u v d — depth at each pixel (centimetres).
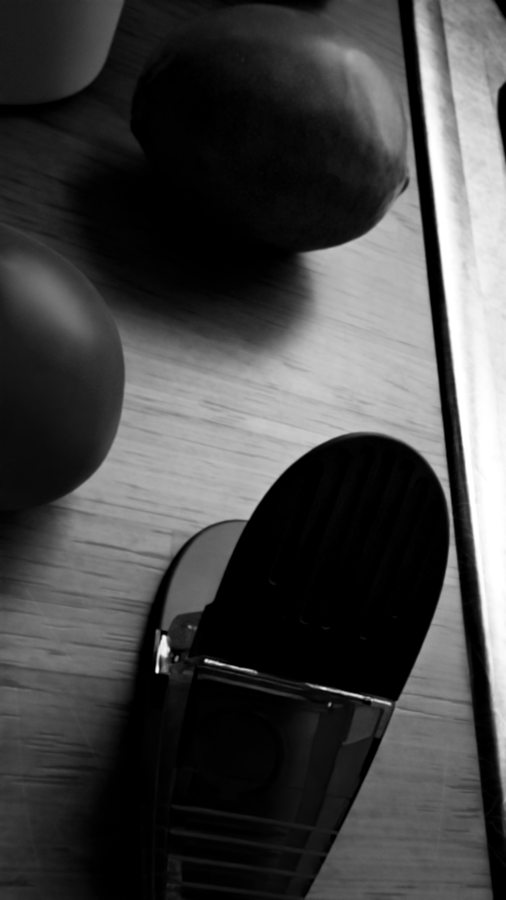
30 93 22.5
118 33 26.2
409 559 15.9
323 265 26.2
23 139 22.8
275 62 20.2
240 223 22.5
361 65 21.1
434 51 33.4
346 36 21.4
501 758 21.4
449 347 26.8
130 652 18.5
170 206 24.3
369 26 32.8
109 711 17.8
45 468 15.9
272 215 22.1
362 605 15.7
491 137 33.1
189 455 21.2
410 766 20.5
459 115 32.7
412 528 15.7
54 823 16.4
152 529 19.9
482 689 22.1
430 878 19.6
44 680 17.4
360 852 19.1
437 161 30.5
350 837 19.1
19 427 15.0
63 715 17.3
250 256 25.0
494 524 24.5
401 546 15.8
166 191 24.5
